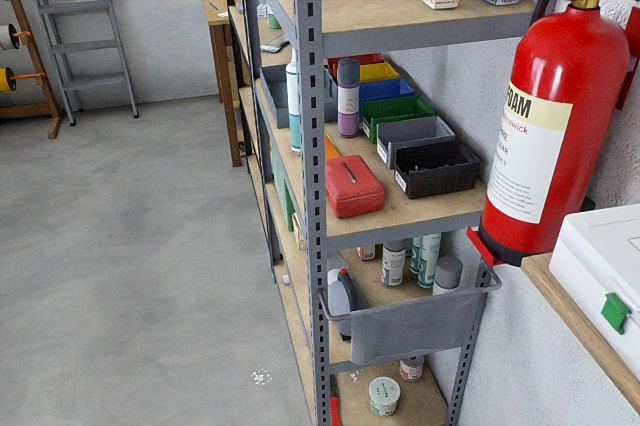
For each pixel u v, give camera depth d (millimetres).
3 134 3487
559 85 681
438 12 885
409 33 849
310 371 1787
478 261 1311
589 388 954
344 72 1288
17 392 1871
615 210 654
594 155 750
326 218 1114
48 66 3529
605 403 917
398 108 1426
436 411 1652
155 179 2982
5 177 3048
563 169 747
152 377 1905
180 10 3512
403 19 860
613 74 668
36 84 3578
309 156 939
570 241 637
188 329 2082
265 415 1769
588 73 662
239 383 1873
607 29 663
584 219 641
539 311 1076
